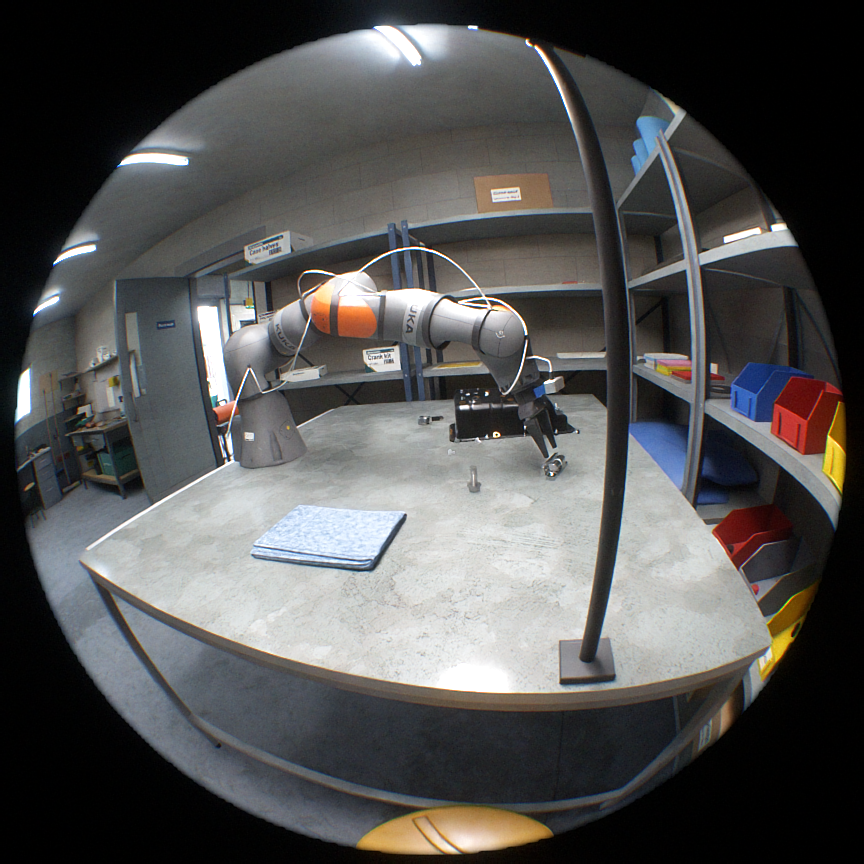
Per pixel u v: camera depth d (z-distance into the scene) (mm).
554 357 2165
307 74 1031
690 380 1084
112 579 507
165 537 687
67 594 1377
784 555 588
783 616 417
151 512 820
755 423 609
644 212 1386
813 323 552
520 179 1622
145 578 528
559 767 737
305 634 428
